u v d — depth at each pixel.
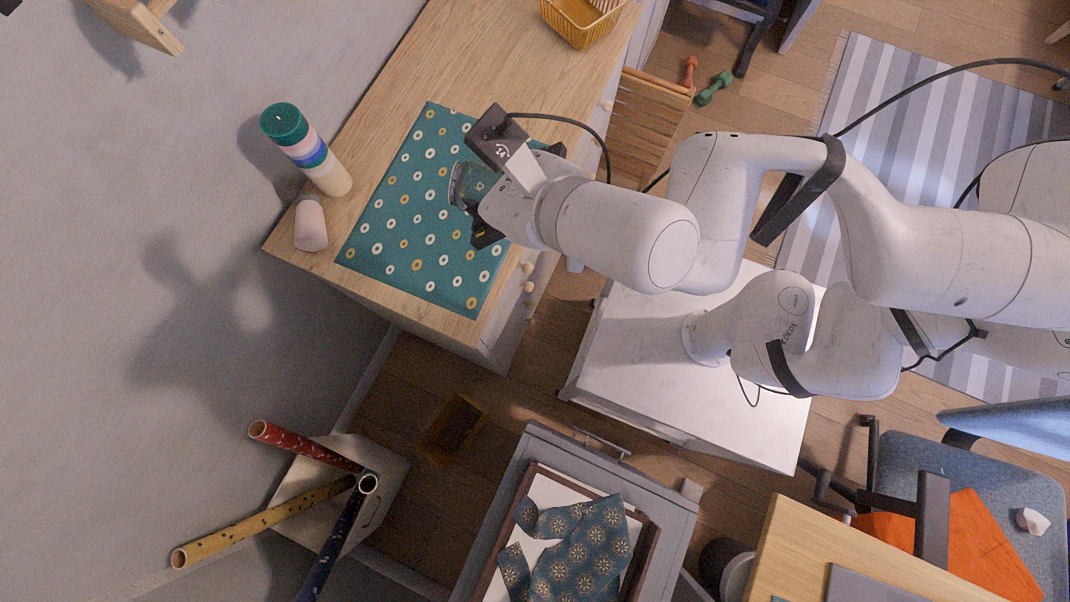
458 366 1.662
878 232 0.318
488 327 0.918
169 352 0.756
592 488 0.893
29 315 0.542
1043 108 2.008
